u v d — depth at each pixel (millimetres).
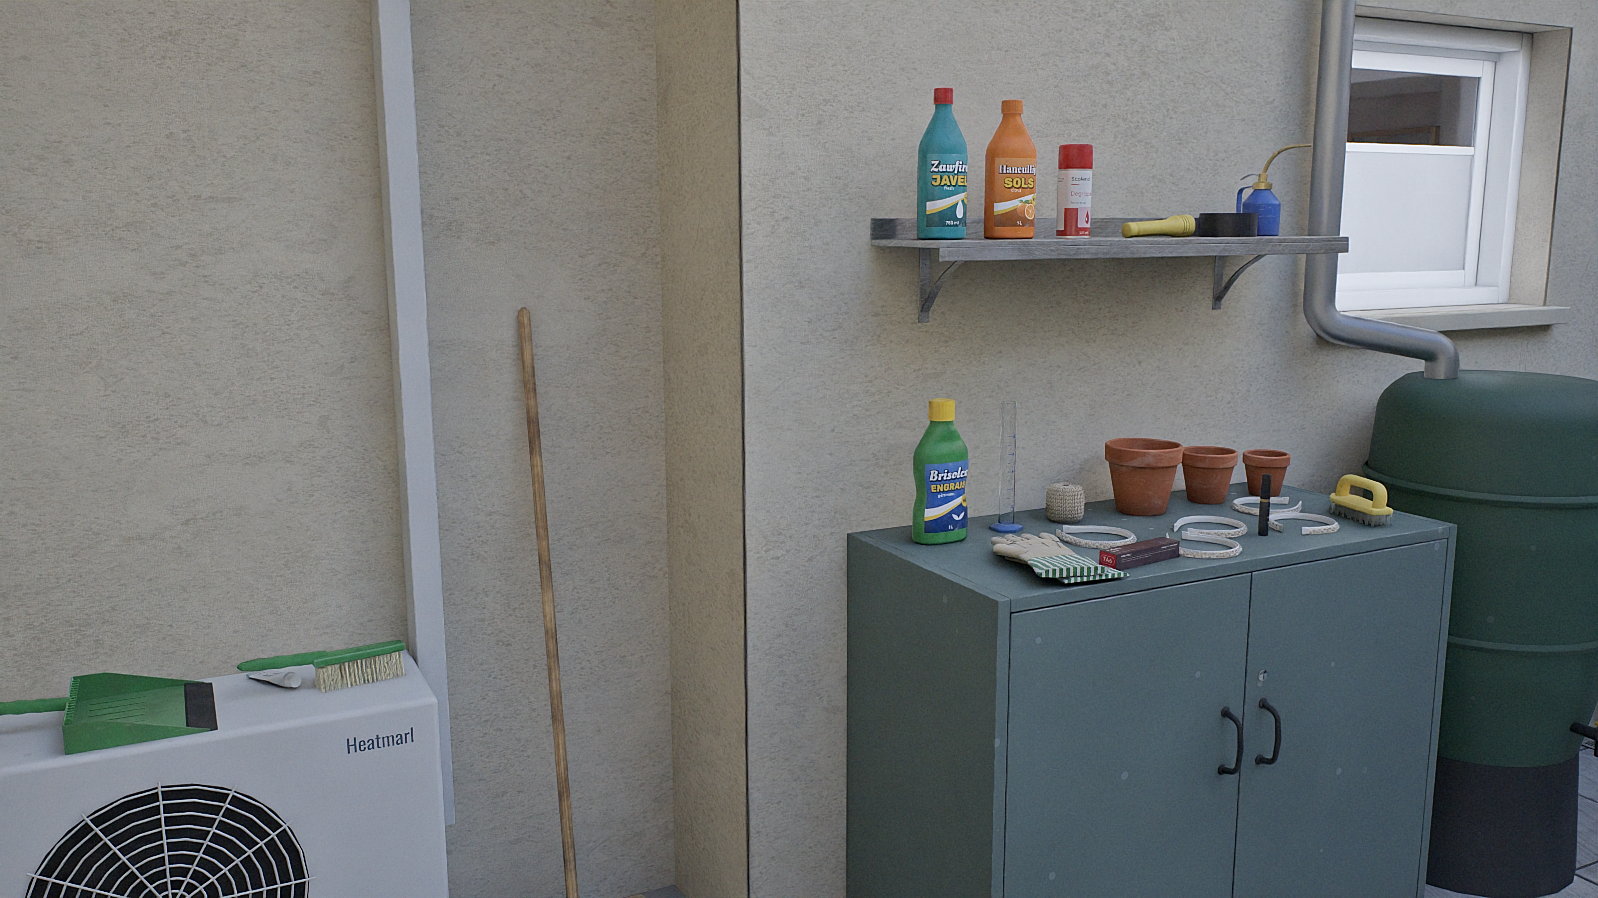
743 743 2421
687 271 2478
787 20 2224
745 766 2421
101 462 2200
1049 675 2071
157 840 2025
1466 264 3405
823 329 2352
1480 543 2647
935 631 2176
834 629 2465
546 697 2641
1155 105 2623
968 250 2184
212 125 2198
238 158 2224
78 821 1969
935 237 2256
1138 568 2182
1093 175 2578
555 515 2589
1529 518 2607
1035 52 2469
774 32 2217
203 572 2302
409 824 2209
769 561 2376
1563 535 2603
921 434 2486
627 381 2614
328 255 2315
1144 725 2187
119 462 2213
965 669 2101
